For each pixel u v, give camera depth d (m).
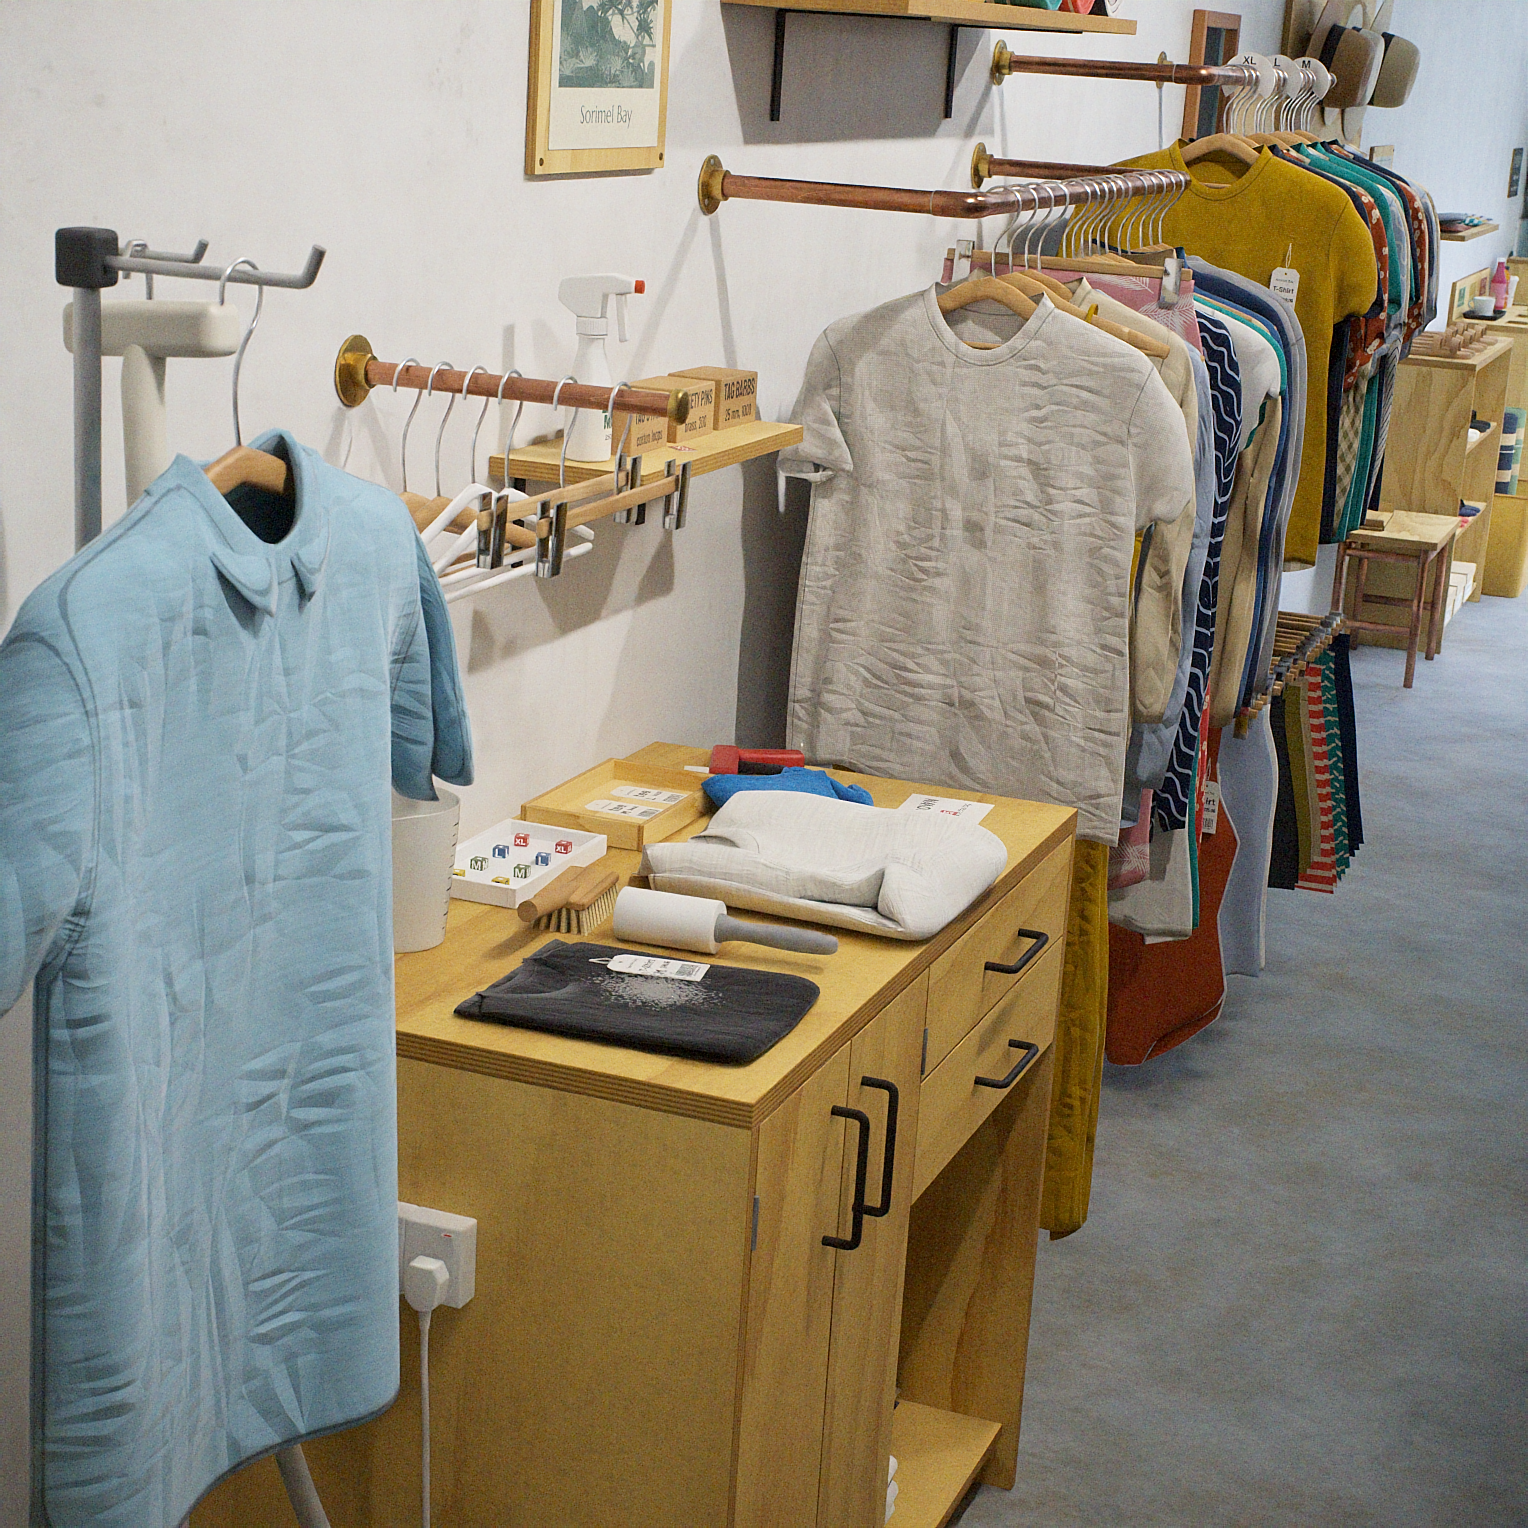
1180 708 3.589
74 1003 1.701
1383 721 7.652
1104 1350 3.830
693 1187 2.314
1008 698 3.436
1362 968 5.532
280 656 1.881
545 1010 2.420
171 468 1.785
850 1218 2.591
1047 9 3.752
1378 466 4.974
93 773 1.678
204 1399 1.963
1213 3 5.693
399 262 2.620
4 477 2.092
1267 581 4.067
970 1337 3.414
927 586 3.446
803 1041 2.421
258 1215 1.989
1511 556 9.554
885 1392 2.804
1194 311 3.574
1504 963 5.619
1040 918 3.128
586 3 2.884
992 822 3.143
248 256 2.368
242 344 1.835
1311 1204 4.367
